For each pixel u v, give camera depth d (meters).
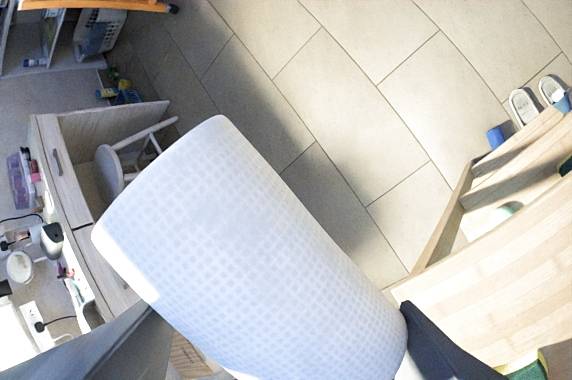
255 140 1.403
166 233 0.056
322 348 0.064
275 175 0.075
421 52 0.961
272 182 0.071
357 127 1.148
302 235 0.069
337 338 0.066
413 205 1.098
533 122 0.683
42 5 0.870
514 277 0.248
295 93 1.250
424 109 1.005
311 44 1.165
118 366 0.055
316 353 0.064
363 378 0.068
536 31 0.723
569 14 0.629
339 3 1.064
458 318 0.287
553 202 0.217
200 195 0.058
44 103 1.515
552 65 0.724
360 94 1.113
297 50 1.201
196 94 1.541
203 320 0.060
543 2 0.673
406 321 0.087
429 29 0.925
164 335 0.082
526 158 0.475
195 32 1.464
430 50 0.943
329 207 1.282
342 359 0.066
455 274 0.282
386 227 1.170
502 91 0.847
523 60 0.779
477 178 0.806
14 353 0.769
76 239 0.946
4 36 1.091
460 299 0.283
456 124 0.958
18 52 1.464
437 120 0.990
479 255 0.265
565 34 0.663
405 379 0.079
